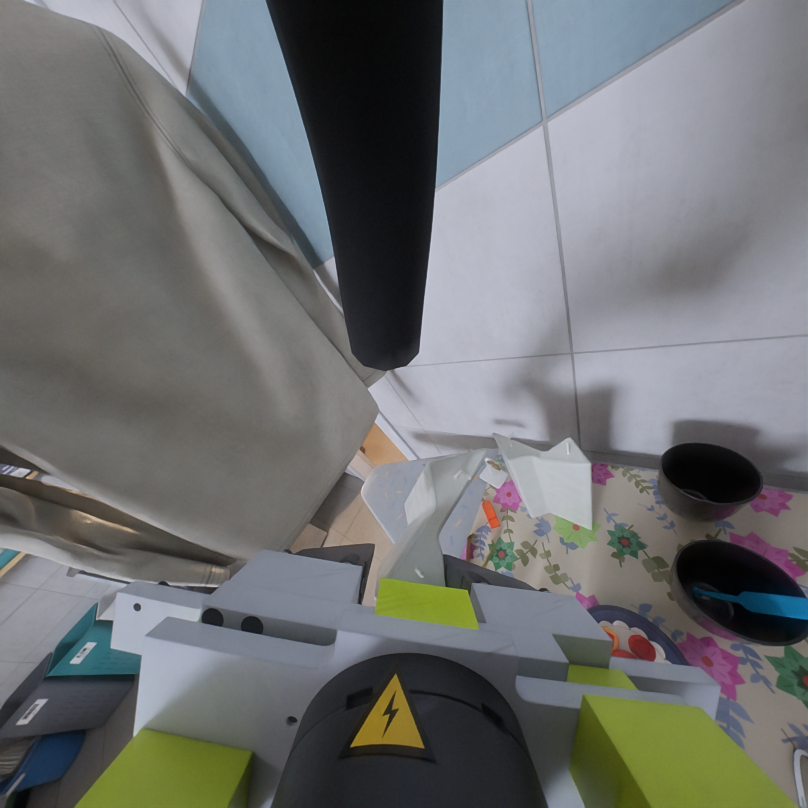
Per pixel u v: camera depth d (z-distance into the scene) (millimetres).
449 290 356
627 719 50
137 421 289
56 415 240
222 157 307
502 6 162
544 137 201
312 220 370
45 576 1526
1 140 198
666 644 238
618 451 438
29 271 223
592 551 350
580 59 164
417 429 769
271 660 57
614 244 232
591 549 352
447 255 318
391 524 550
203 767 52
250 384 369
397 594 70
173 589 83
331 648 61
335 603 76
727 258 202
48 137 214
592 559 344
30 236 217
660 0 136
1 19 193
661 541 321
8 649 1423
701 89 151
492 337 383
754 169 164
